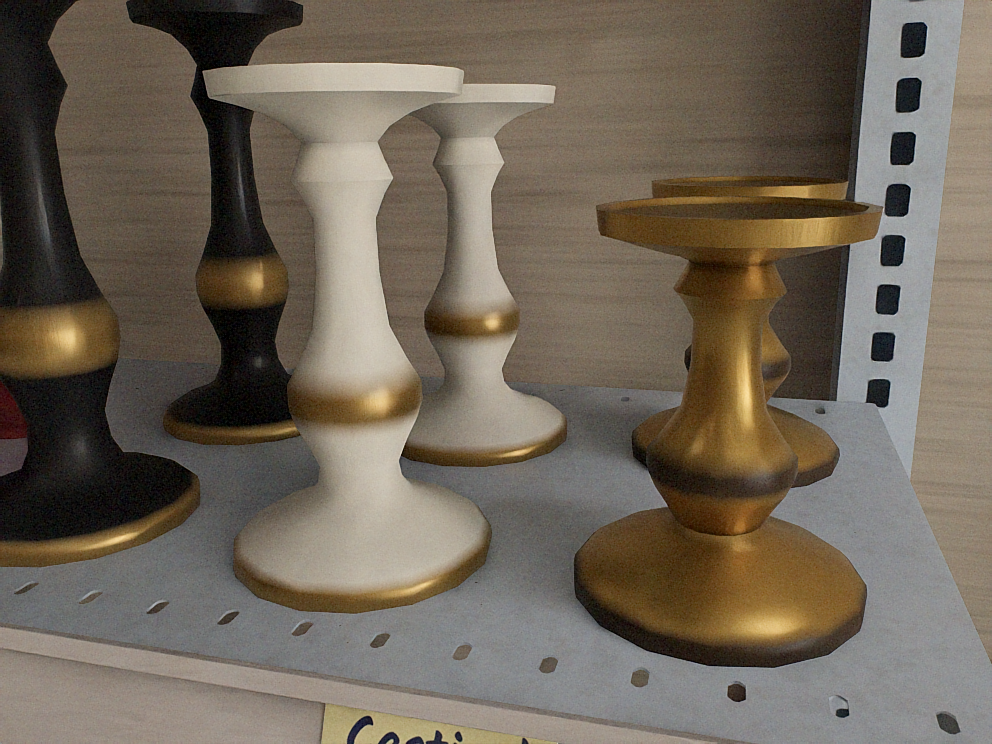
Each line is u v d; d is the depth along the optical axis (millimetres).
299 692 229
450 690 232
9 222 306
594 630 258
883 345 493
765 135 494
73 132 615
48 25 298
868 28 425
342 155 265
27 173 302
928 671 236
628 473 375
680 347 538
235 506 349
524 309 559
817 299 509
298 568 276
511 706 218
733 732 214
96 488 324
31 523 308
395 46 538
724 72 492
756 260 236
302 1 547
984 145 467
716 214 249
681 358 540
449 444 388
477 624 262
